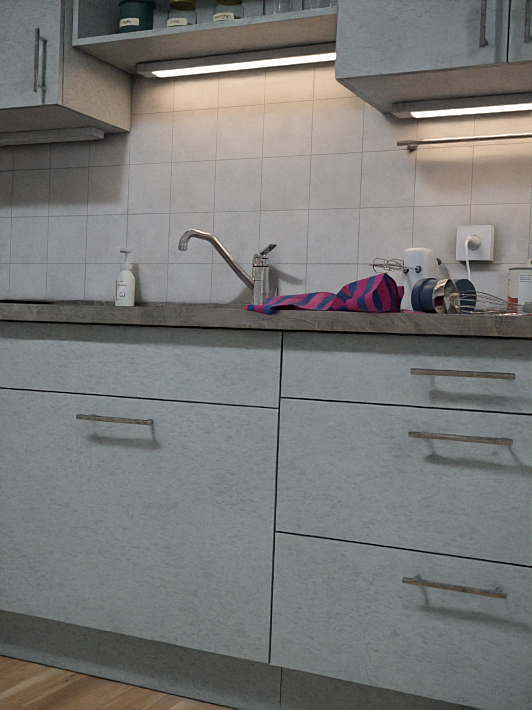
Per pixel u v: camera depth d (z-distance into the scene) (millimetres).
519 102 2273
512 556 1807
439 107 2358
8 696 2173
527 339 1815
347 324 1914
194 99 2777
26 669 2347
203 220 2763
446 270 2448
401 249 2500
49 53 2578
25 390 2325
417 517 1889
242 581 2060
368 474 1934
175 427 2135
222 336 2082
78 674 2325
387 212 2518
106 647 2294
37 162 3029
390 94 2331
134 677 2258
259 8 2671
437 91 2288
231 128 2723
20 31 2621
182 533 2126
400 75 2166
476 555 1837
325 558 1975
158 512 2154
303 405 1997
